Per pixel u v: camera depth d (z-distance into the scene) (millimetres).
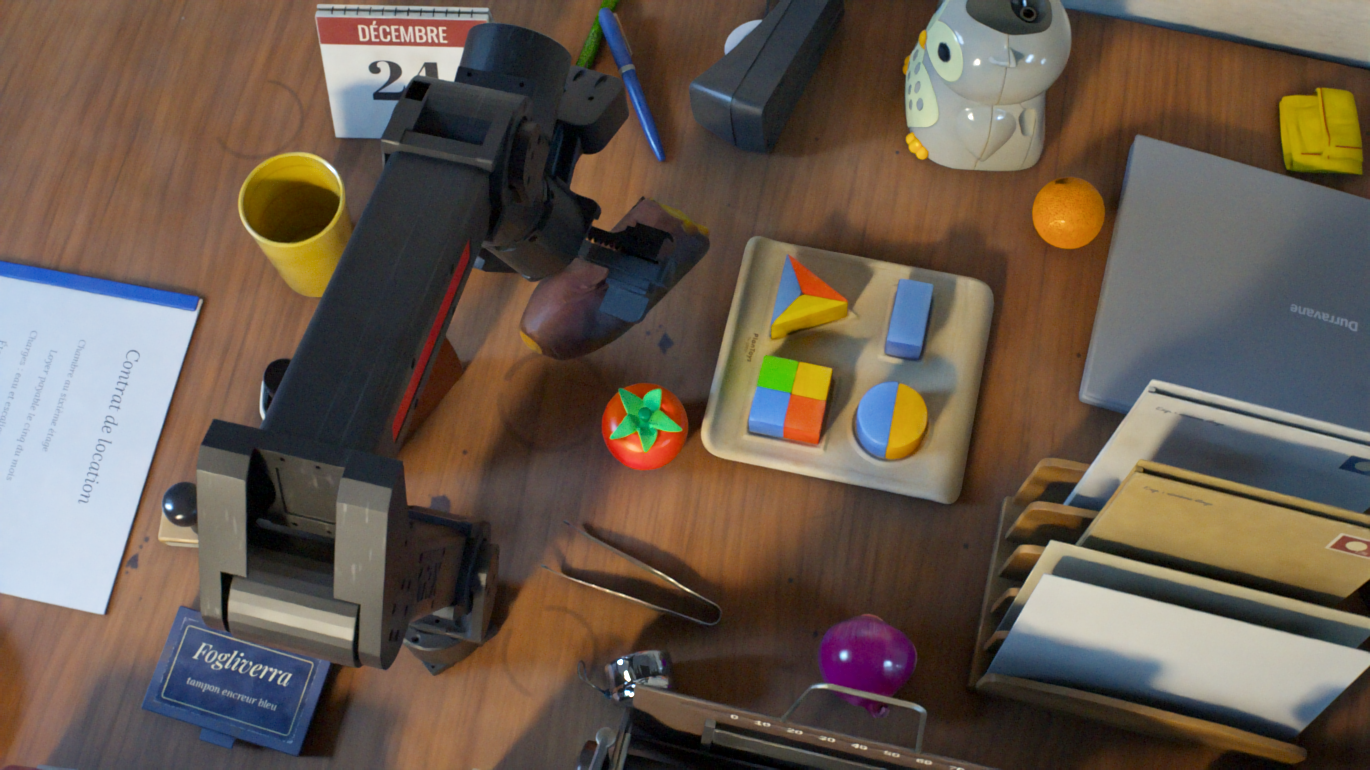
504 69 864
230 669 1029
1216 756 1037
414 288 715
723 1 1248
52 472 1087
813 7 1183
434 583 854
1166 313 1131
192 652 1032
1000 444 1116
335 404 669
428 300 714
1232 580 942
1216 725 983
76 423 1101
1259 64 1240
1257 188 1172
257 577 678
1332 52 1250
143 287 1139
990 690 1029
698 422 1116
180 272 1150
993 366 1138
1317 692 957
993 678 1004
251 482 682
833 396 1110
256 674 1028
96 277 1147
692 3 1247
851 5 1250
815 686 834
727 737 914
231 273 1151
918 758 891
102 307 1135
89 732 1024
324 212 1139
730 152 1197
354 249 727
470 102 790
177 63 1216
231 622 684
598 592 1069
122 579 1064
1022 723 1043
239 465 643
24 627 1049
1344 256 1152
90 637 1048
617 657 1053
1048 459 1003
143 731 1026
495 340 1136
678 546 1083
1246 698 983
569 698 1042
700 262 1163
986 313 1137
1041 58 1084
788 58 1159
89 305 1135
